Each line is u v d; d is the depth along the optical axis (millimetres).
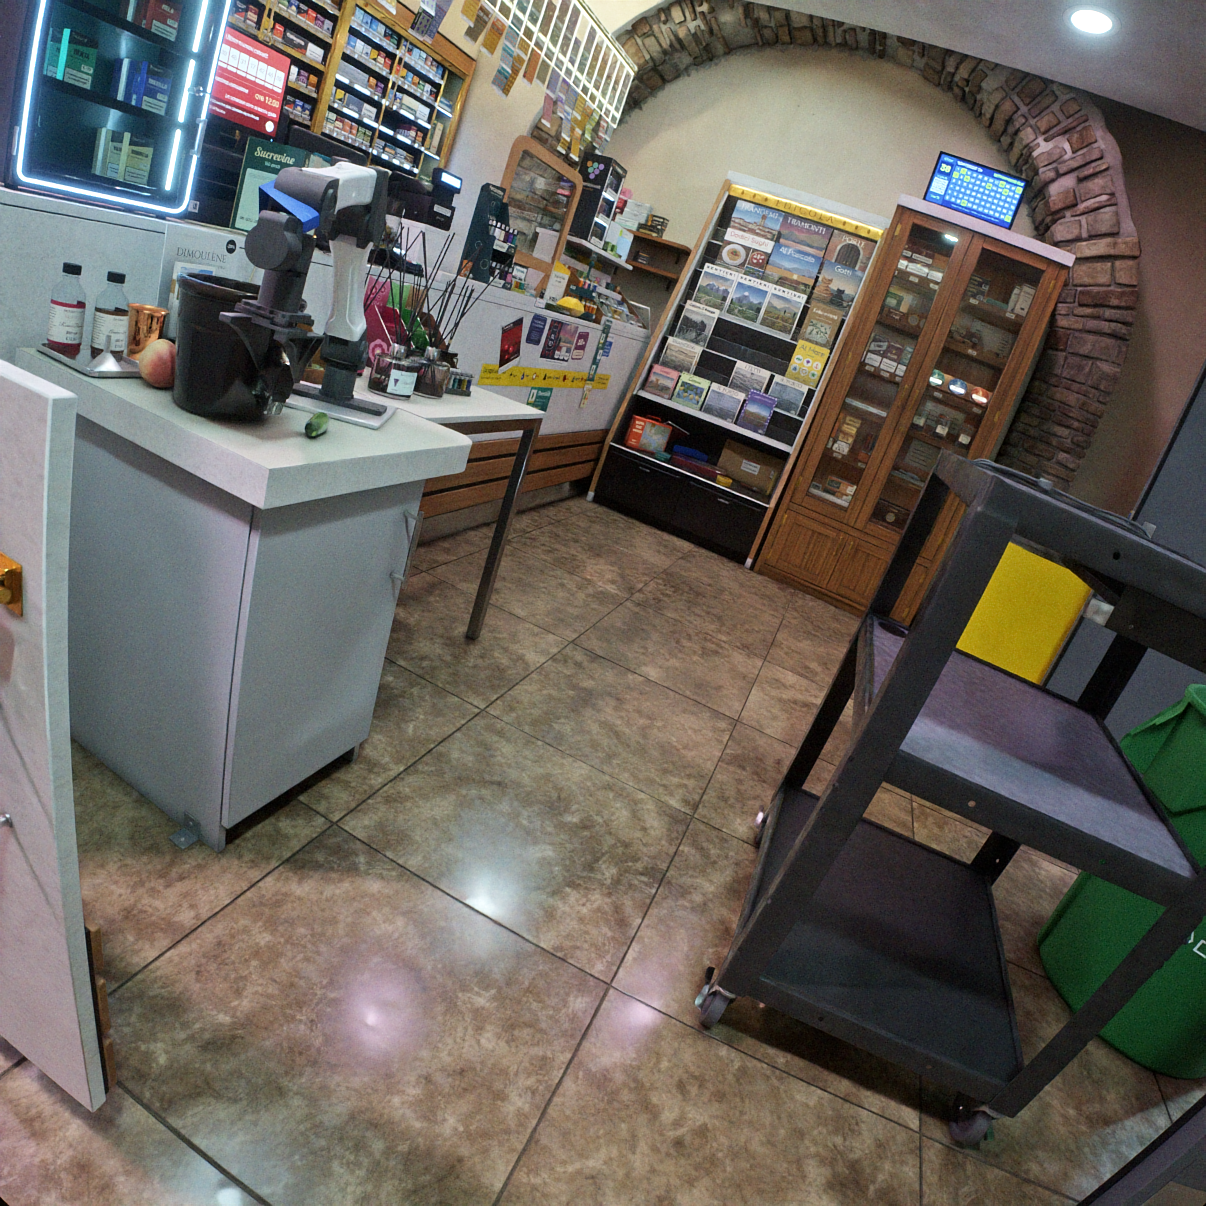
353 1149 833
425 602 2431
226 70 1573
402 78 3735
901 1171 1014
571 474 4039
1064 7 2540
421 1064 984
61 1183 665
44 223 1058
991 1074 1025
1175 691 2174
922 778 932
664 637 2815
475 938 1245
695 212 4458
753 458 4399
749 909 1250
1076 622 2272
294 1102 864
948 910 1416
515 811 1610
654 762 1981
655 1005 1224
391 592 1402
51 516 408
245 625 1035
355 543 1218
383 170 1026
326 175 876
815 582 3988
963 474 1043
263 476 925
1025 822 895
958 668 1392
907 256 3530
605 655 2503
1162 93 2815
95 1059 635
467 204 4422
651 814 1758
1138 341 3727
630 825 1693
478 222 2473
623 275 4725
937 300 3412
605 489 4315
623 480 4262
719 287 4212
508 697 2052
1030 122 3342
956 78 3545
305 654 1210
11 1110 711
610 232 3894
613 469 4267
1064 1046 944
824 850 1006
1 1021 672
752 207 4177
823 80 3976
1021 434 3766
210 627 1064
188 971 982
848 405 3743
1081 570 1206
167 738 1180
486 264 2500
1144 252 3595
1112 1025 1384
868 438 3781
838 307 4071
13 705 471
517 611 2604
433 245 2278
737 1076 1124
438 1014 1075
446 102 4161
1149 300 3650
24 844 525
